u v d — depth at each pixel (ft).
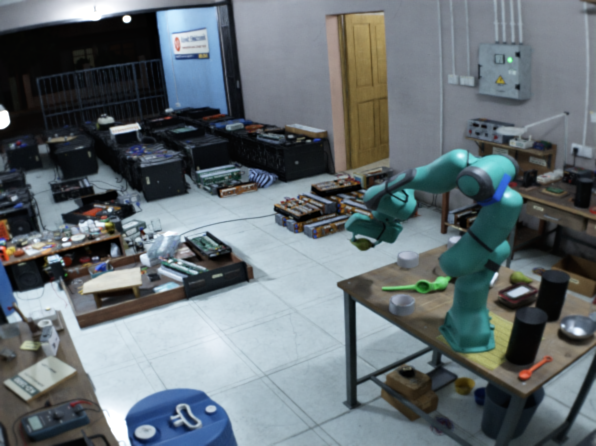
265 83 23.008
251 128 21.958
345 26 18.093
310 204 15.279
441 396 7.853
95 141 23.474
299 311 10.773
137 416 5.187
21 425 4.208
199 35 27.514
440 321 5.725
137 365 9.154
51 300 11.685
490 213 4.495
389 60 15.722
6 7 19.335
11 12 19.596
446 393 7.911
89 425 4.292
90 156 22.590
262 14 21.213
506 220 4.452
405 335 9.647
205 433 4.890
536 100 11.696
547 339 5.148
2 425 4.039
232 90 25.551
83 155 22.398
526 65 11.319
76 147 22.557
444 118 14.633
